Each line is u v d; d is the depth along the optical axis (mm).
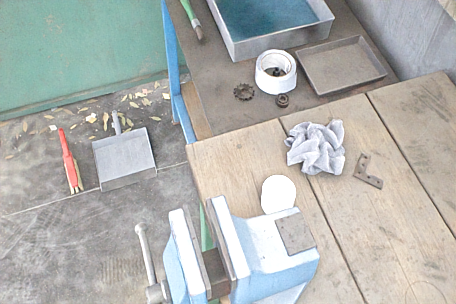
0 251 1762
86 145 2045
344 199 903
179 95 2002
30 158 2000
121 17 1856
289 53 1334
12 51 1791
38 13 1720
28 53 1822
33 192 1907
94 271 1726
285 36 1301
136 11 1861
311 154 891
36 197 1895
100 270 1729
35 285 1692
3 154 2009
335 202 899
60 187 1924
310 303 788
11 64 1829
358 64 1312
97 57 1950
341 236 859
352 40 1349
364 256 838
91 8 1782
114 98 2201
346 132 995
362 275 818
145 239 777
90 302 1662
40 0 1687
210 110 1208
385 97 1054
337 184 922
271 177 881
